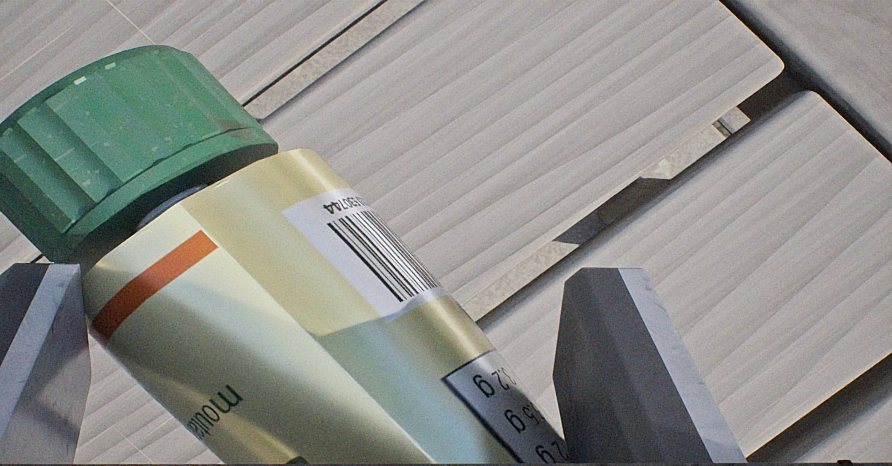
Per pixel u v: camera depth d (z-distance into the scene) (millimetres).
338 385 159
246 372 162
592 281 167
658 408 138
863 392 350
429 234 335
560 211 335
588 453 155
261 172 170
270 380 161
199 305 164
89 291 170
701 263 336
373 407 158
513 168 334
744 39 332
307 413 160
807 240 336
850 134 334
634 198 997
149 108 173
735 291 337
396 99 332
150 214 179
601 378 148
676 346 151
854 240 336
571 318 166
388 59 332
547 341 337
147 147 171
